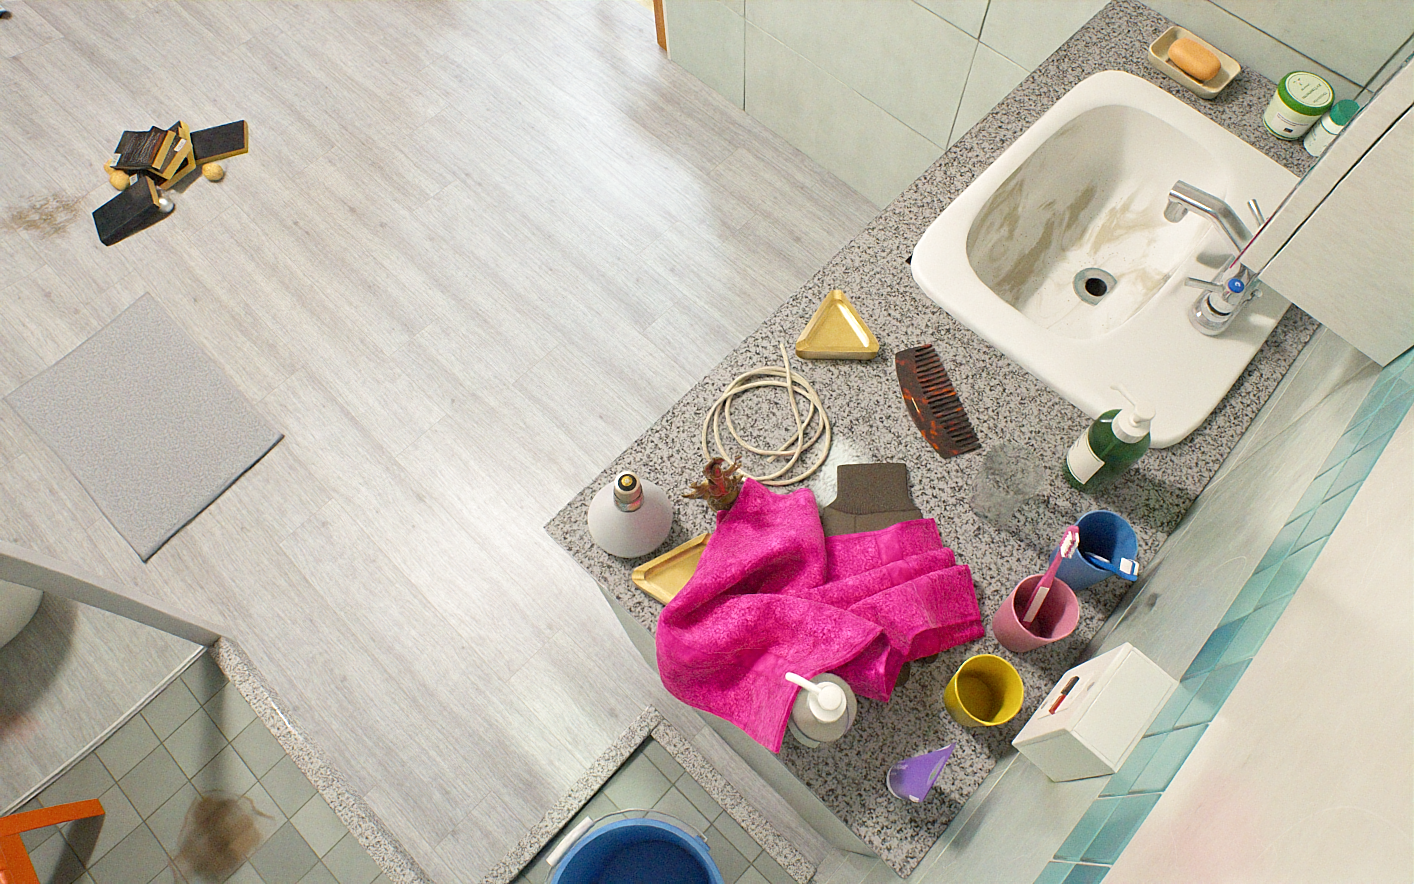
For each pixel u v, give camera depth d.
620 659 1.760
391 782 1.662
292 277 2.139
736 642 0.879
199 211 2.227
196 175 2.277
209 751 1.633
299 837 1.572
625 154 2.299
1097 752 0.541
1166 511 0.996
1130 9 1.338
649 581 0.954
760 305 2.108
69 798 1.598
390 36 2.484
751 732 0.865
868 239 1.152
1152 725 0.544
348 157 2.296
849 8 1.818
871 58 1.876
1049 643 0.935
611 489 0.942
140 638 1.769
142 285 2.133
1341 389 0.742
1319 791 0.311
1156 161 1.273
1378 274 0.605
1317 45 1.198
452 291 2.122
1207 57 1.251
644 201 2.235
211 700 1.672
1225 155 1.195
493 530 1.872
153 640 1.768
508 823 1.634
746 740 1.260
